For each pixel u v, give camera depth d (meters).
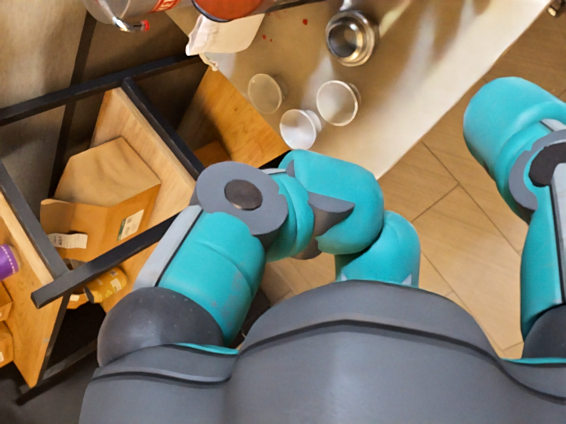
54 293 0.713
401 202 1.632
